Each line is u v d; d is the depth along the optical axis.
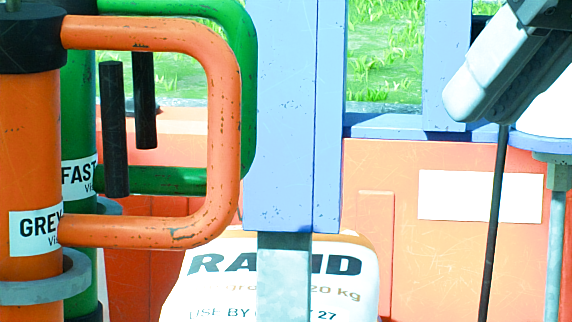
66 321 1.238
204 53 1.068
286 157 1.553
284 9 1.518
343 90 1.535
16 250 1.090
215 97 1.076
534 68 0.652
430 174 3.056
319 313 2.486
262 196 1.564
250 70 1.203
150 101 1.217
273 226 1.570
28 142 1.075
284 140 1.549
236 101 1.079
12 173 1.078
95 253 1.251
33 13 1.070
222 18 1.194
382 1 9.340
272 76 1.535
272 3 1.518
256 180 1.560
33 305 1.103
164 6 1.194
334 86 1.533
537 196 3.051
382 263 3.087
